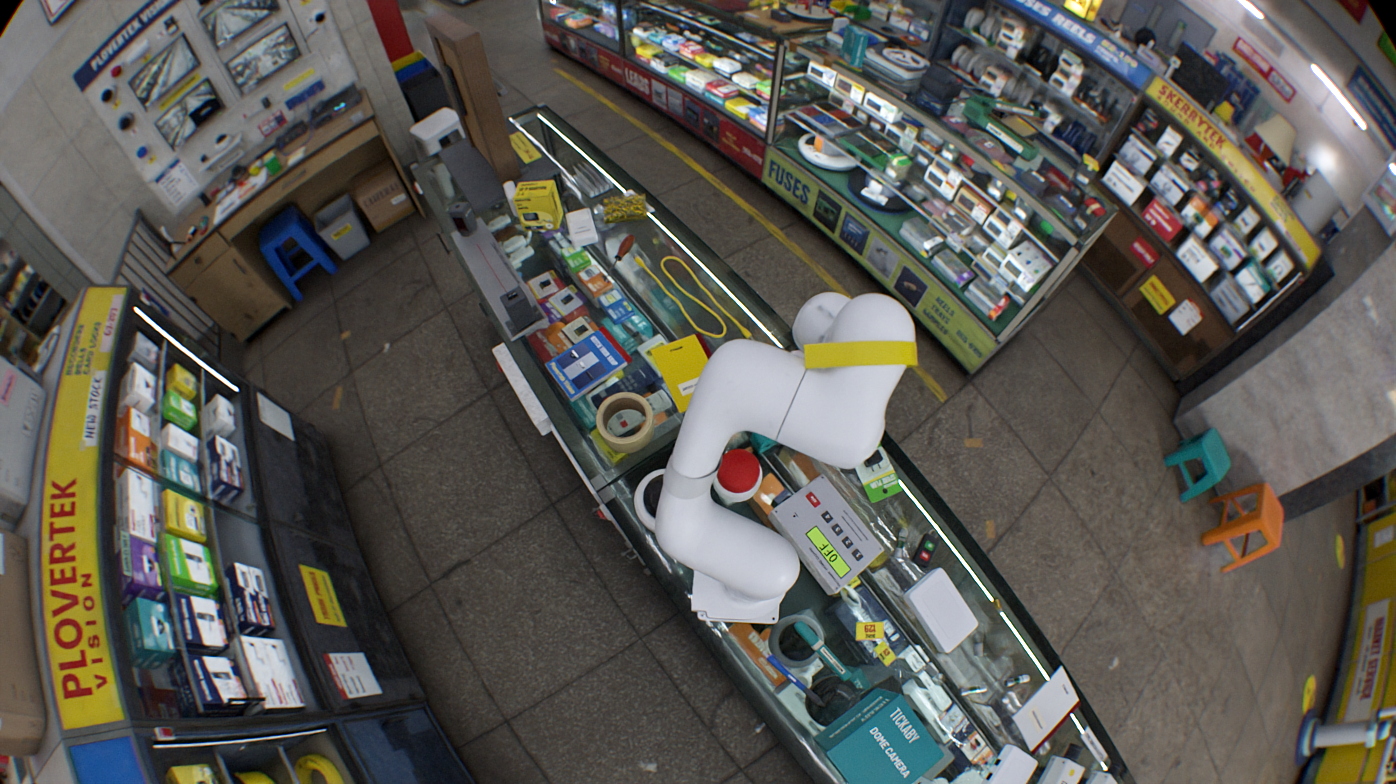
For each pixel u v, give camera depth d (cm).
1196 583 155.4
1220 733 117.3
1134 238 186.7
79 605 32.4
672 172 254.8
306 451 157.6
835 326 42.3
